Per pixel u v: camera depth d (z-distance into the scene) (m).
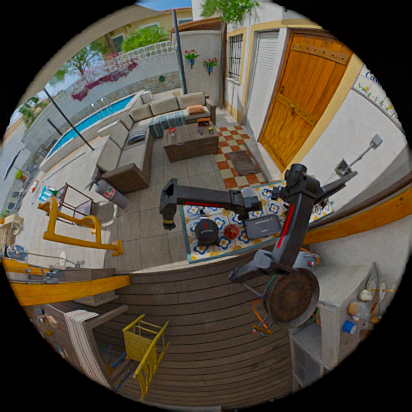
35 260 1.156
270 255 0.265
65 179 2.317
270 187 0.792
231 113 2.746
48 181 2.534
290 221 0.234
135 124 2.249
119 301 1.080
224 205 0.384
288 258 0.211
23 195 2.774
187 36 1.134
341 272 0.617
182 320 1.007
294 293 0.498
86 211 1.588
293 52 0.520
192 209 0.752
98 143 2.876
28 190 2.804
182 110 2.325
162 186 1.837
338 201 0.780
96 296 0.794
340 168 0.667
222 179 1.826
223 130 2.444
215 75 2.176
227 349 0.790
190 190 0.342
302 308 0.440
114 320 0.935
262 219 0.681
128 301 1.093
